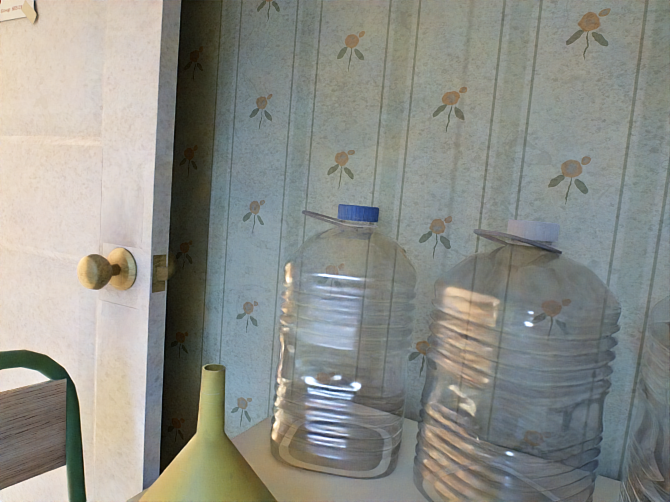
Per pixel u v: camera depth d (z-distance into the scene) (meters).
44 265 0.832
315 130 0.737
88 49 0.742
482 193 0.624
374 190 0.696
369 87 0.690
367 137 0.696
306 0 0.731
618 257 0.554
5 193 0.859
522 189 0.600
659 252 0.534
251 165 0.799
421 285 0.671
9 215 0.857
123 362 0.744
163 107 0.689
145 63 0.684
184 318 0.894
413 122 0.662
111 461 0.773
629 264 0.549
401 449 0.589
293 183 0.762
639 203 0.541
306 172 0.749
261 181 0.791
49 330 0.829
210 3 0.821
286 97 0.759
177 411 0.918
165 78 0.685
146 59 0.683
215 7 0.817
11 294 0.875
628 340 0.554
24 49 0.814
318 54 0.727
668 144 0.524
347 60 0.704
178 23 0.693
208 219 0.851
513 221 0.463
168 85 0.692
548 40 0.575
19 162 0.834
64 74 0.770
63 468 0.838
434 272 0.661
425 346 0.673
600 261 0.563
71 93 0.765
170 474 0.379
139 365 0.729
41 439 0.598
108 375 0.762
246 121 0.799
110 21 0.711
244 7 0.787
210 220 0.849
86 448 0.812
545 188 0.587
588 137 0.561
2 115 0.855
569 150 0.572
